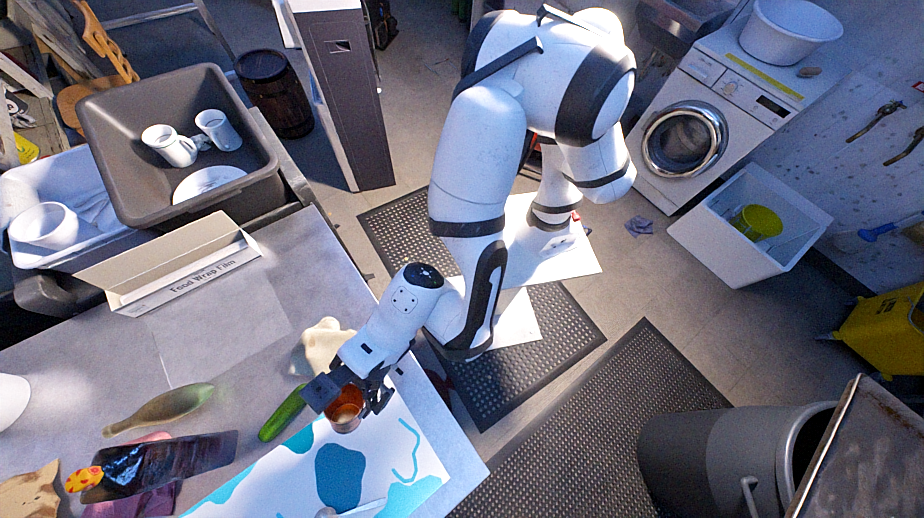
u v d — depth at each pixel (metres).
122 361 0.711
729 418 1.033
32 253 0.702
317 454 0.658
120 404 0.673
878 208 1.603
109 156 0.752
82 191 0.873
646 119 1.819
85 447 0.636
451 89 2.482
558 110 0.302
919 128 1.373
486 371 1.526
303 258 0.858
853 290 1.859
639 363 1.598
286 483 0.632
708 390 1.563
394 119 2.282
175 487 0.617
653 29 1.739
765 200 1.871
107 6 2.642
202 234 0.762
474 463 0.672
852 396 0.861
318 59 1.203
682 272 1.872
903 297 1.529
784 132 1.738
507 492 1.313
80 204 0.870
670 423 1.292
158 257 0.735
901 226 1.572
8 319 0.878
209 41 2.532
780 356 1.680
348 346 0.451
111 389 0.685
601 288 1.785
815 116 1.611
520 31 0.310
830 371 1.662
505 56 0.306
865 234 1.635
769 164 1.867
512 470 1.357
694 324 1.727
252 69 1.779
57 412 0.659
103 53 1.295
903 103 1.376
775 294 1.851
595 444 1.417
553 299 1.733
